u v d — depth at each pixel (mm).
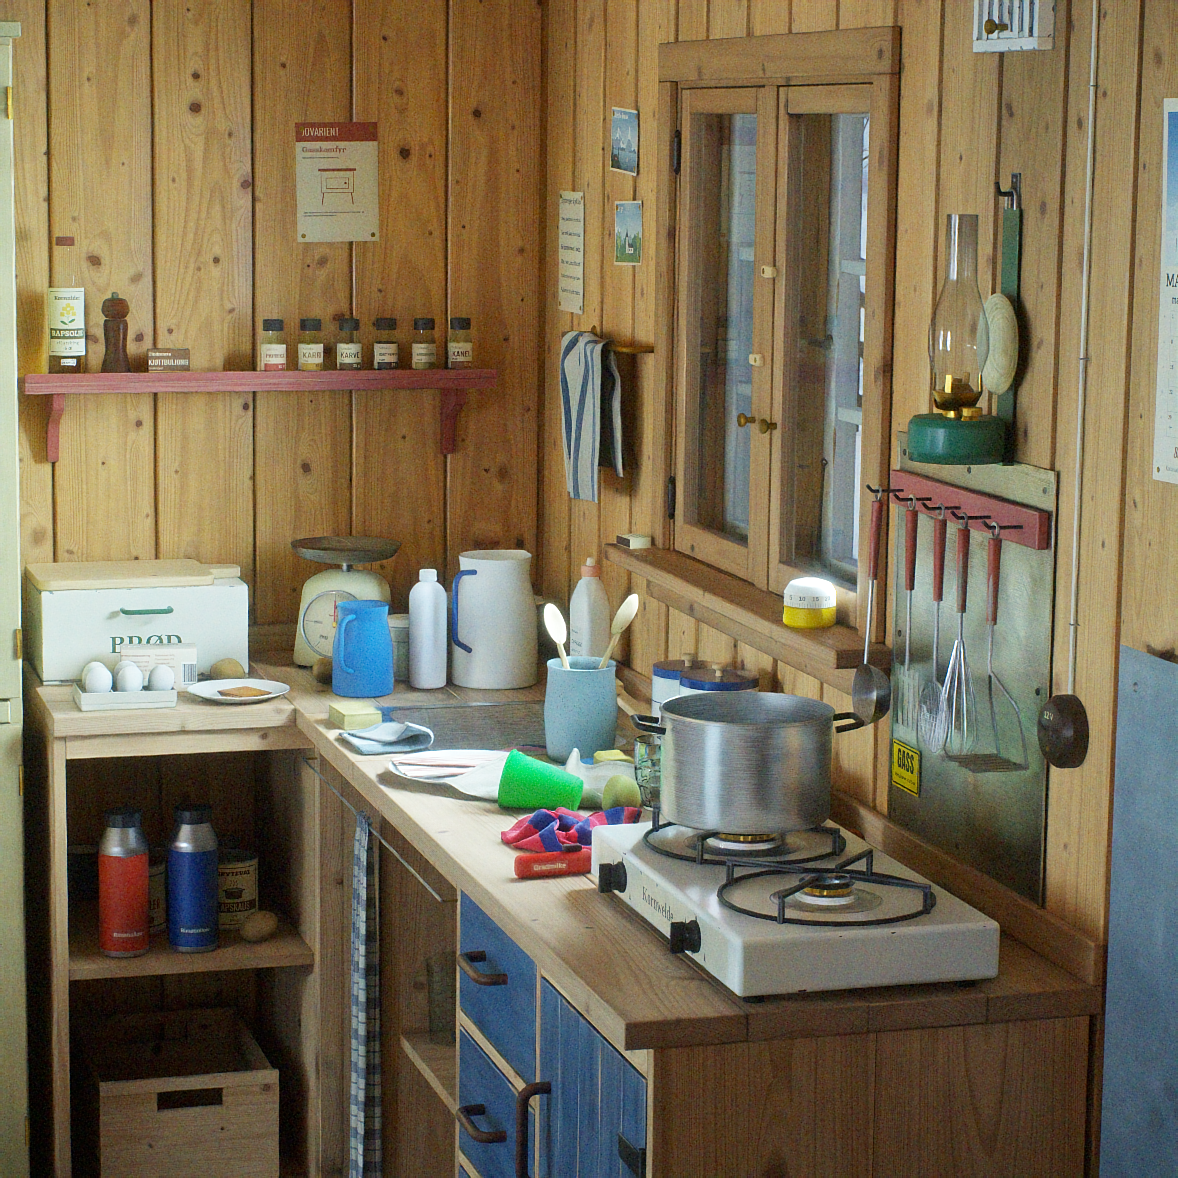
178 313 5331
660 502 4827
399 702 4990
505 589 5094
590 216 5204
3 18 5172
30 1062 5352
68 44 5209
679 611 4801
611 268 5094
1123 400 3293
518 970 3759
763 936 3275
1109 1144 3312
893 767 3941
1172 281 3167
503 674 5102
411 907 4532
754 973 3271
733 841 3661
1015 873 3588
